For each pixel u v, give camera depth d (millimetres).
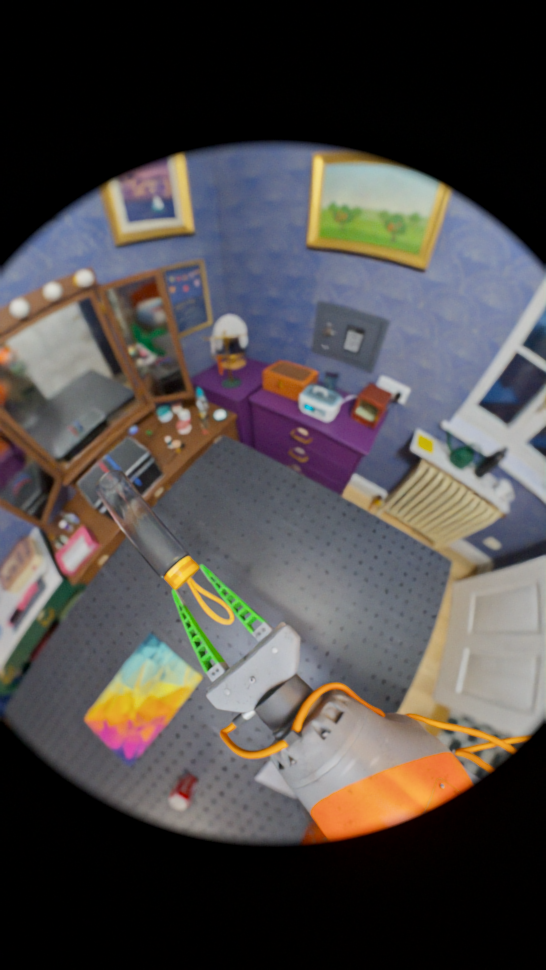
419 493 1274
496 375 685
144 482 901
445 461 976
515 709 419
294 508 886
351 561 773
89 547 755
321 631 646
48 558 703
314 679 561
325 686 153
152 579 722
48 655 503
